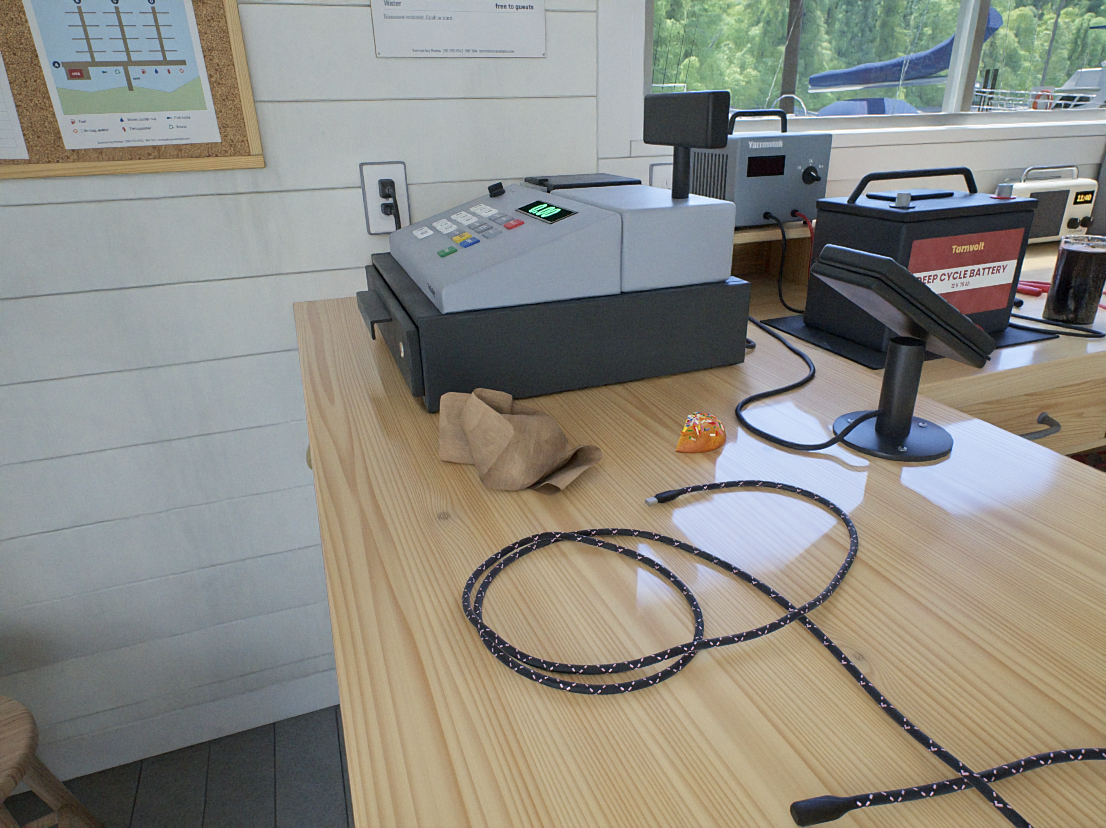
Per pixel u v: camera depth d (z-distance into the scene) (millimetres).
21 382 1162
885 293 580
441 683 412
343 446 709
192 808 1371
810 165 1266
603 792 344
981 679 406
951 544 530
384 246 1289
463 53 1212
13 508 1225
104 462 1251
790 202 1279
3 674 1322
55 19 1002
